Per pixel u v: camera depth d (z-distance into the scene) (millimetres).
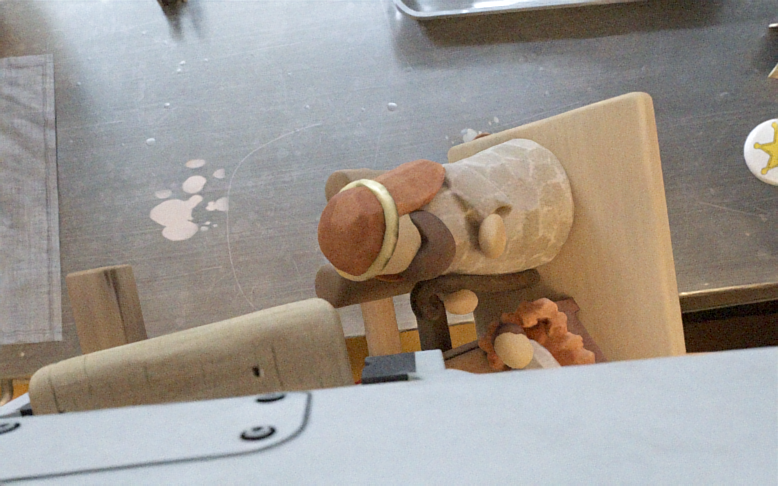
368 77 567
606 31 553
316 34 574
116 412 76
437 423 59
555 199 168
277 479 52
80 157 583
